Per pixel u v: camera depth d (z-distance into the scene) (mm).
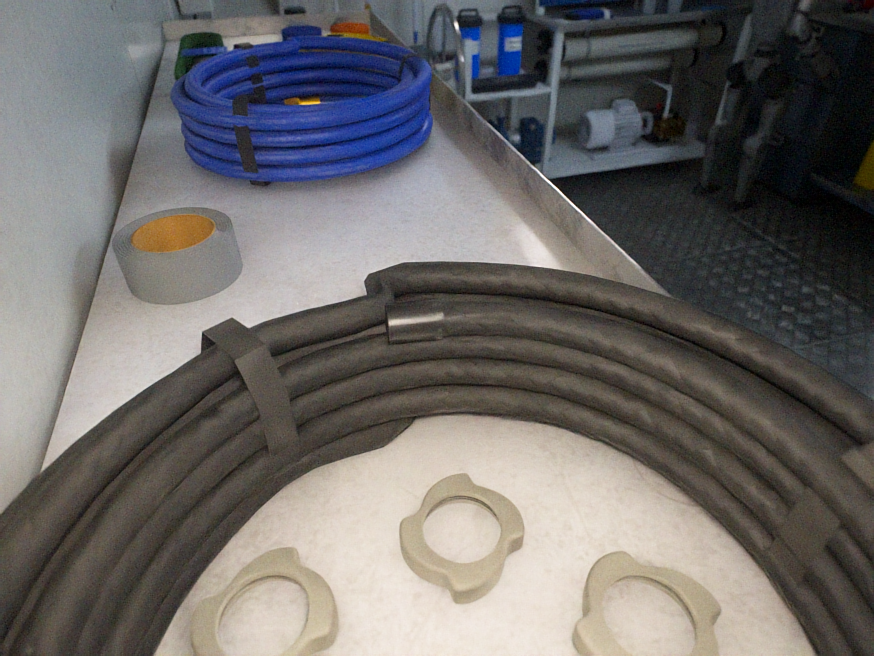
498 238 680
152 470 302
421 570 350
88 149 695
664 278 2756
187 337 542
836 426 326
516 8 3350
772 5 2749
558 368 396
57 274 535
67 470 281
